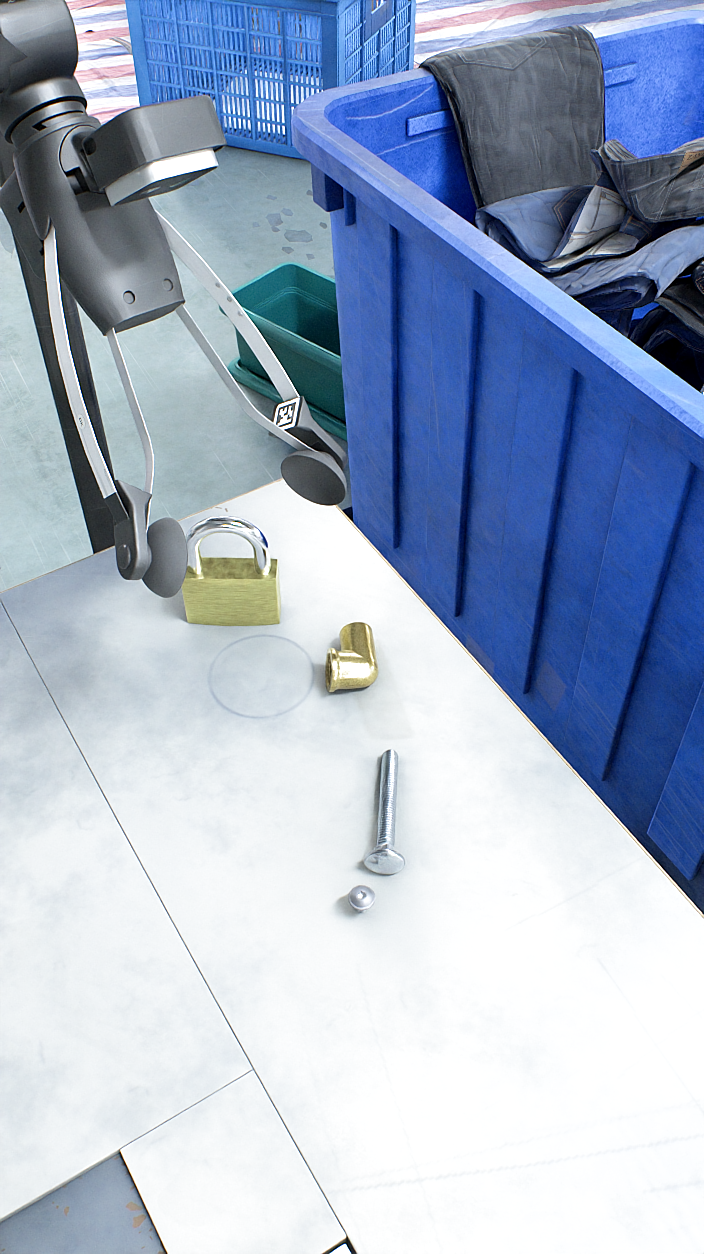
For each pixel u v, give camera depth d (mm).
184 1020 508
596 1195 456
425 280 1095
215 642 668
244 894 553
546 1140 472
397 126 1236
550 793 595
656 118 1444
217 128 469
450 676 651
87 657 660
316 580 705
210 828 579
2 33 461
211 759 610
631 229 1167
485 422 1114
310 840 575
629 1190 458
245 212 2584
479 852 570
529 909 548
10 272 2398
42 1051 497
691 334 1149
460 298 1034
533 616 1188
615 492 962
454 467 1201
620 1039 503
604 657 1089
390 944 535
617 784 1203
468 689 644
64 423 999
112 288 508
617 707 1109
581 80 1299
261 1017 510
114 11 3548
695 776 1032
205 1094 485
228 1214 451
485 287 947
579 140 1332
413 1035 504
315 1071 493
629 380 828
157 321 2261
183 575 506
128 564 502
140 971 525
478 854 569
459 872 562
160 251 525
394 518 1424
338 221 1208
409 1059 496
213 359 555
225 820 583
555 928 541
